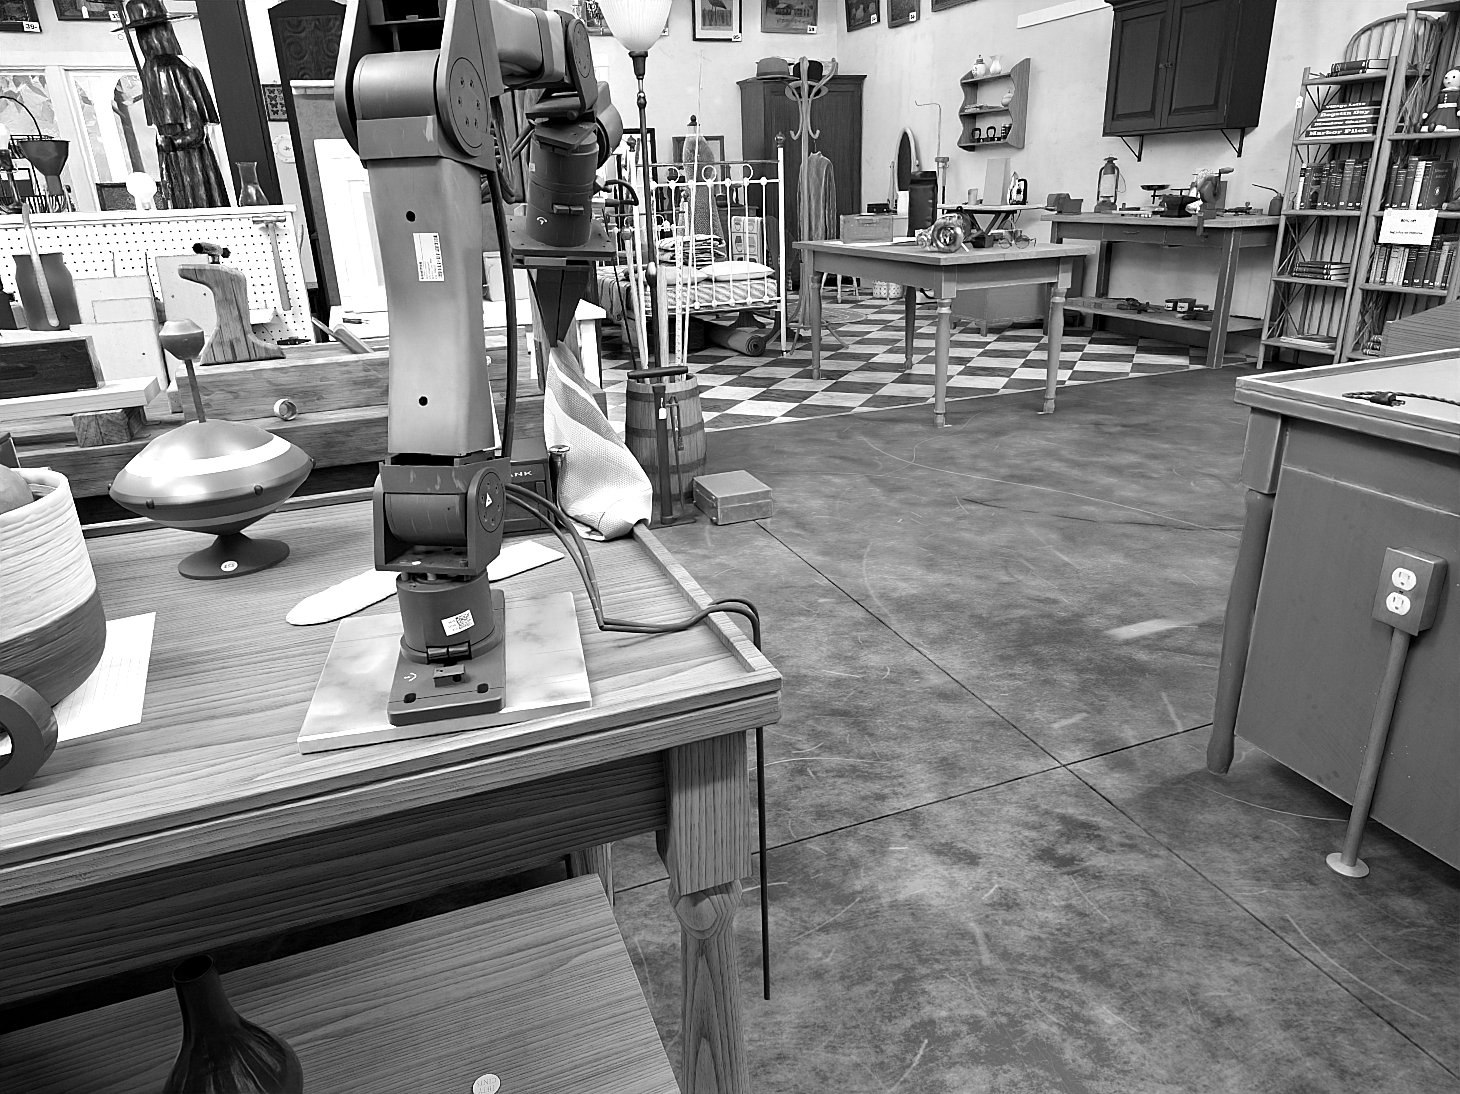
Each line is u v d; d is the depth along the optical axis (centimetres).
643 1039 106.9
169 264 278.0
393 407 65.5
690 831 70.5
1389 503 142.6
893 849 165.7
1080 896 153.4
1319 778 161.5
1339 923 146.0
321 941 150.2
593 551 93.6
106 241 295.0
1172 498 333.7
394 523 66.3
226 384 116.0
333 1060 105.8
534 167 87.7
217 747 62.6
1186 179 597.1
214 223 303.6
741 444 422.6
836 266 501.7
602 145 91.8
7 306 269.1
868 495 349.0
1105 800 176.4
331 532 101.7
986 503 335.9
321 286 537.2
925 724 202.9
